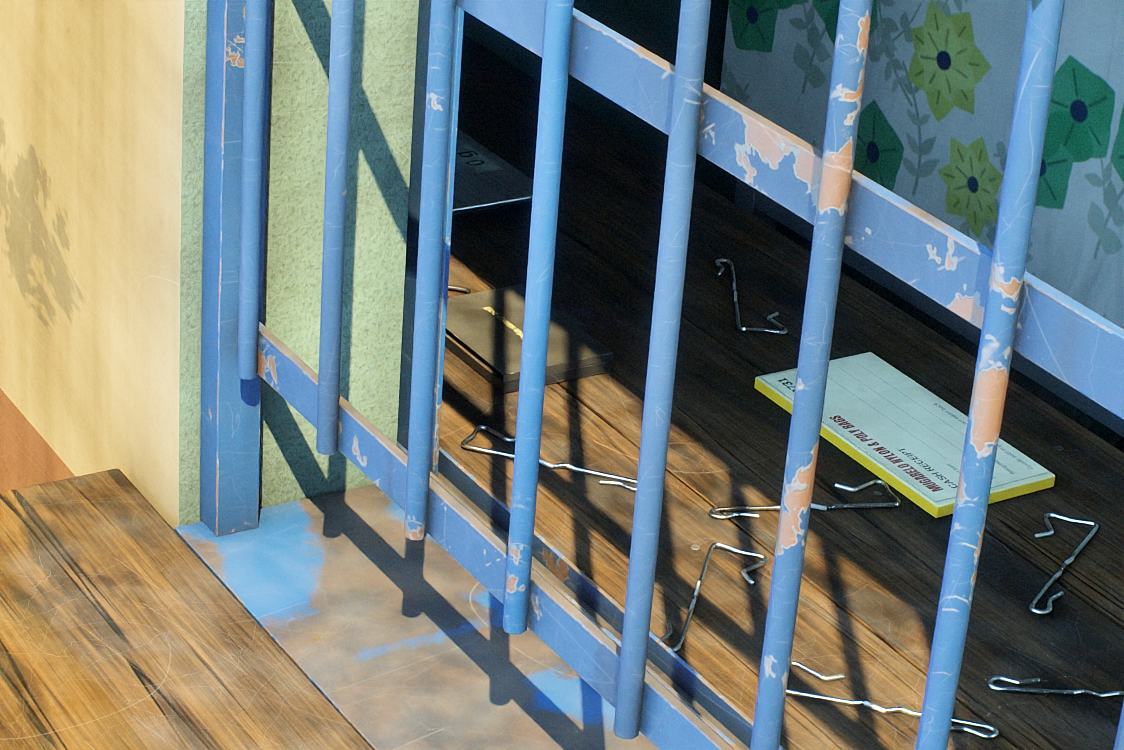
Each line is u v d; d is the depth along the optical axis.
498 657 1.470
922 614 1.546
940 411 1.766
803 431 1.031
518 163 2.143
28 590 1.495
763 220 2.635
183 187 1.486
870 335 1.892
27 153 1.705
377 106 1.533
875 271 2.470
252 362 1.492
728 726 1.414
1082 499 1.689
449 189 1.555
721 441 1.727
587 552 1.584
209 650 1.454
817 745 1.414
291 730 1.390
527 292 1.195
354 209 1.554
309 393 1.446
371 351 1.604
